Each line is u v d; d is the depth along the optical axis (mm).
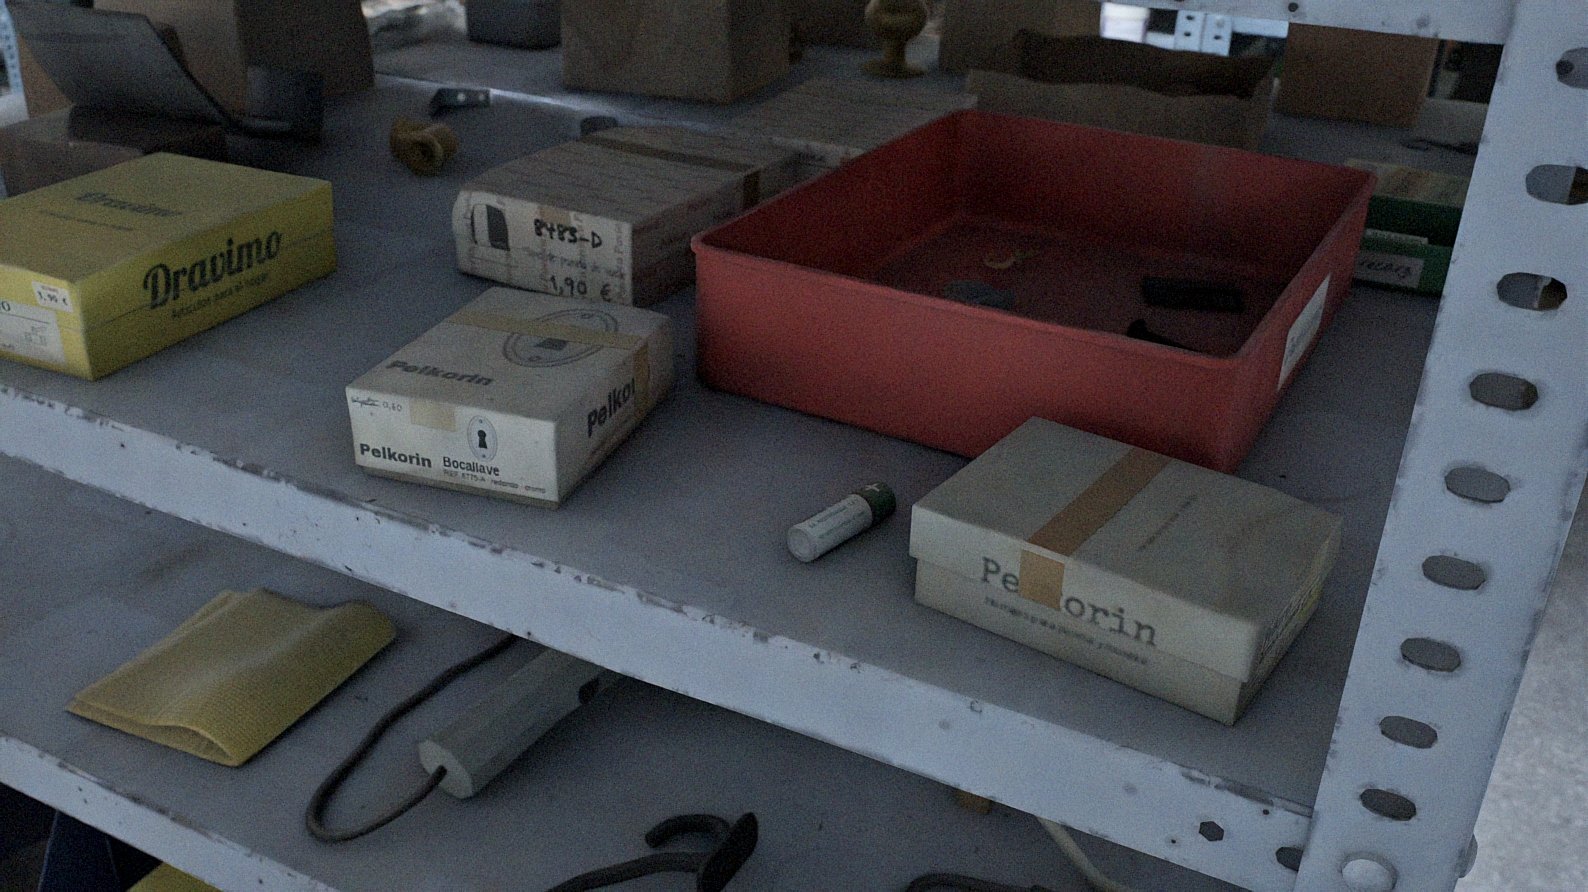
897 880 689
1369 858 398
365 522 552
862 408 609
